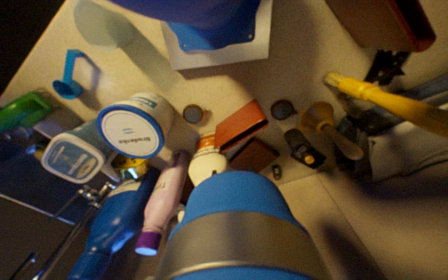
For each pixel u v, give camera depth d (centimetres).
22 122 33.6
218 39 18.5
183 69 27.7
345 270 29.3
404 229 29.0
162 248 57.4
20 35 100.8
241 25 17.6
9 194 62.1
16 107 27.7
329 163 43.5
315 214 38.6
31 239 64.1
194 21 7.6
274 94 31.6
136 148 28.5
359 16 20.1
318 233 35.6
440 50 26.0
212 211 6.2
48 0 89.5
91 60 28.6
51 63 29.2
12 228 61.2
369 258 28.8
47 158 32.4
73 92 32.4
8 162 64.5
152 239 25.7
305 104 32.7
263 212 6.0
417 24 17.6
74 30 25.8
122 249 69.6
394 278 25.7
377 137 27.4
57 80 28.6
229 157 43.2
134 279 54.2
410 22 18.0
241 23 17.5
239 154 39.6
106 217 33.5
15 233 61.3
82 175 35.6
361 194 36.4
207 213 6.2
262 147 38.0
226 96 32.1
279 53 27.0
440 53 26.2
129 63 28.7
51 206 70.9
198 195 9.8
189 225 6.1
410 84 29.5
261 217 5.6
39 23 96.5
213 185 9.9
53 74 30.4
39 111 31.8
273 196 8.9
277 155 39.6
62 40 26.8
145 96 28.8
